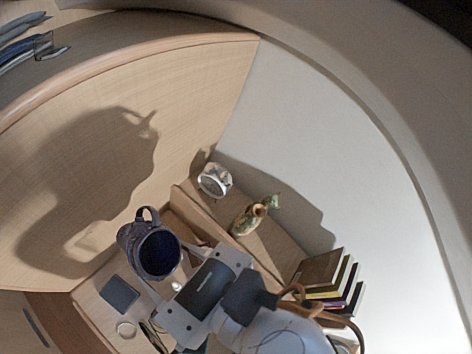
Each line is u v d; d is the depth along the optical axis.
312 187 0.409
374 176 0.237
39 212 0.222
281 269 0.472
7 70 0.153
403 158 0.137
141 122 0.259
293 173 0.439
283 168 0.456
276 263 0.481
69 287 0.498
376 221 0.266
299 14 0.070
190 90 0.281
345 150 0.286
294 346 0.079
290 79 0.304
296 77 0.289
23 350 0.654
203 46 0.214
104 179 0.291
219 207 0.560
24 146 0.146
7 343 0.575
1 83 0.137
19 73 0.142
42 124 0.147
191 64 0.232
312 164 0.384
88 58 0.136
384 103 0.066
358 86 0.103
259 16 0.119
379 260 0.269
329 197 0.378
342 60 0.081
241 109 0.465
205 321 0.167
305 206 0.448
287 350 0.080
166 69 0.210
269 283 0.437
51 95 0.130
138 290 0.541
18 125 0.126
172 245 0.295
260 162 0.505
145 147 0.314
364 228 0.307
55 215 0.253
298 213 0.475
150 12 0.327
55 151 0.182
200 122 0.393
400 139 0.080
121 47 0.148
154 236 0.323
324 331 0.535
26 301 1.116
